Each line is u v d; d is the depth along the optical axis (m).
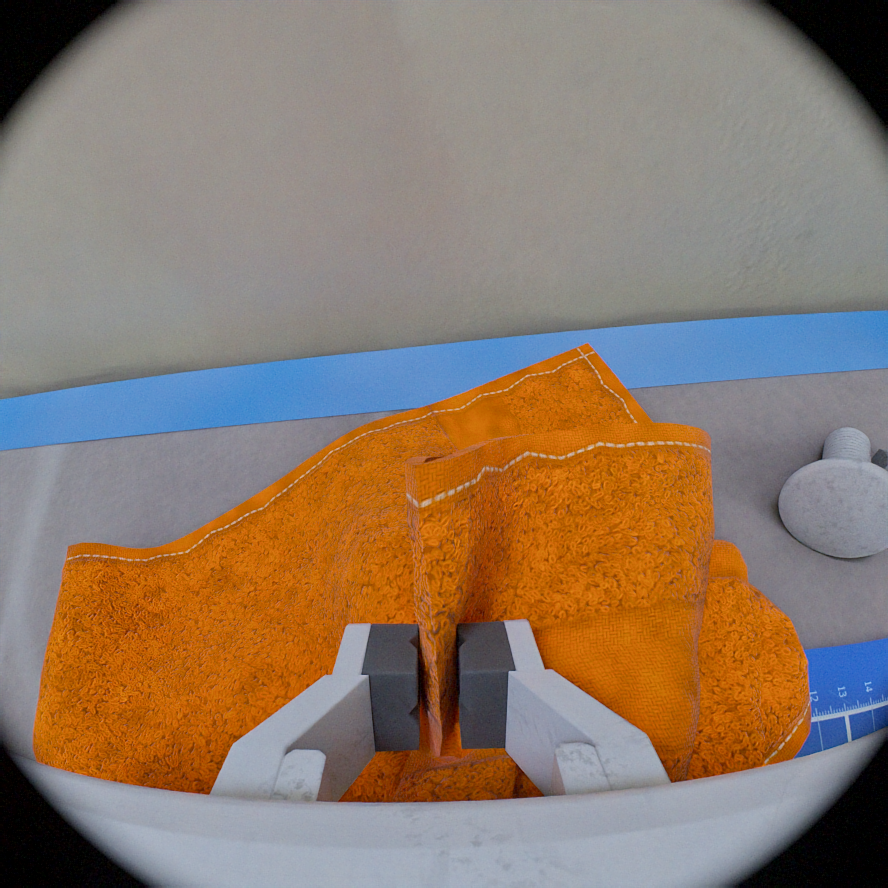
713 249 0.203
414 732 0.081
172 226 0.184
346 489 0.161
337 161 0.168
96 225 0.180
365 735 0.077
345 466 0.171
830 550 0.139
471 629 0.090
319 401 0.204
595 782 0.054
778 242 0.199
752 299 0.227
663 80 0.145
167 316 0.224
